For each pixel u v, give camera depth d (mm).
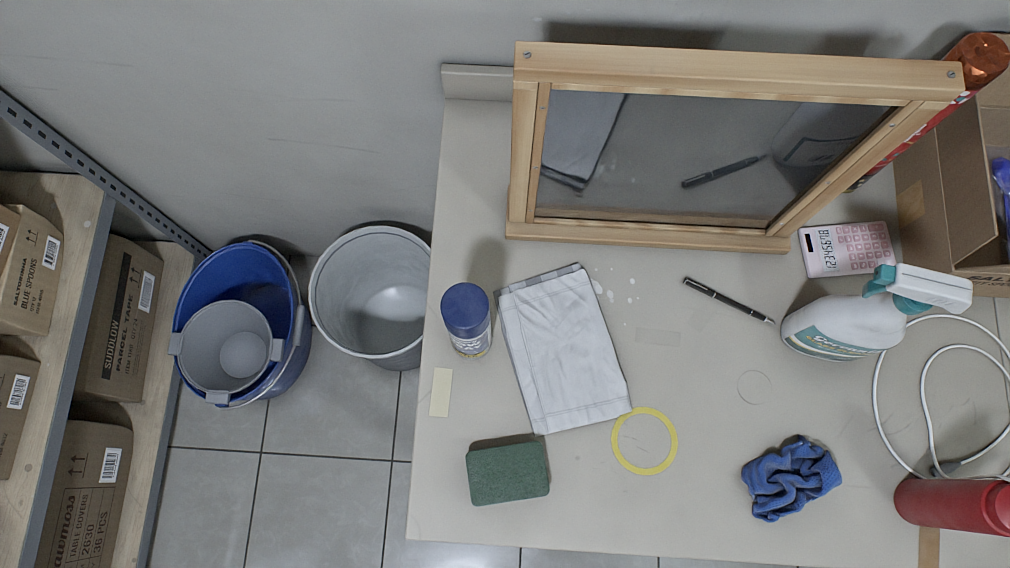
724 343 915
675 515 857
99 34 948
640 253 950
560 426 880
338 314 1652
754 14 825
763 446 878
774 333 918
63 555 1415
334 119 1140
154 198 1545
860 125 685
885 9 803
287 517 1714
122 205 1602
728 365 907
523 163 761
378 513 1715
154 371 1716
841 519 853
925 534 847
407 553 1689
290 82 1037
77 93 1109
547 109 648
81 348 1341
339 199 1483
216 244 1851
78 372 1476
